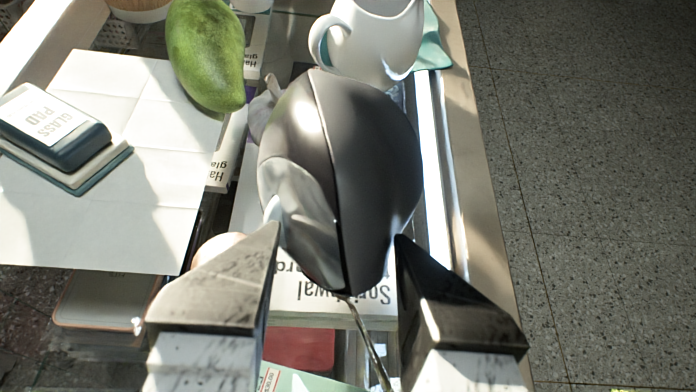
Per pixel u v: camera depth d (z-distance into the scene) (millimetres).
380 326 462
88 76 390
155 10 435
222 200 839
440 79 452
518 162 1692
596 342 1297
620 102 1992
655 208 1639
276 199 155
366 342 276
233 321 94
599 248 1499
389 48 351
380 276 139
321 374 680
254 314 97
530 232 1503
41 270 1219
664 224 1598
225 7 390
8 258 285
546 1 2450
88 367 1092
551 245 1482
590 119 1897
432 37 480
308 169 136
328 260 133
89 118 314
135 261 295
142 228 309
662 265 1490
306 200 136
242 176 497
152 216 316
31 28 416
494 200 364
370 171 135
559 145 1777
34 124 304
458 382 95
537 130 1814
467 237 339
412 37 355
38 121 306
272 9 787
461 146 396
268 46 927
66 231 301
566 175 1683
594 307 1365
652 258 1502
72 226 304
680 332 1351
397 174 170
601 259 1474
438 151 422
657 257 1507
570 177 1679
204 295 101
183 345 92
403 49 357
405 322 127
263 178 169
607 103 1977
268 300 122
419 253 142
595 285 1411
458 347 101
